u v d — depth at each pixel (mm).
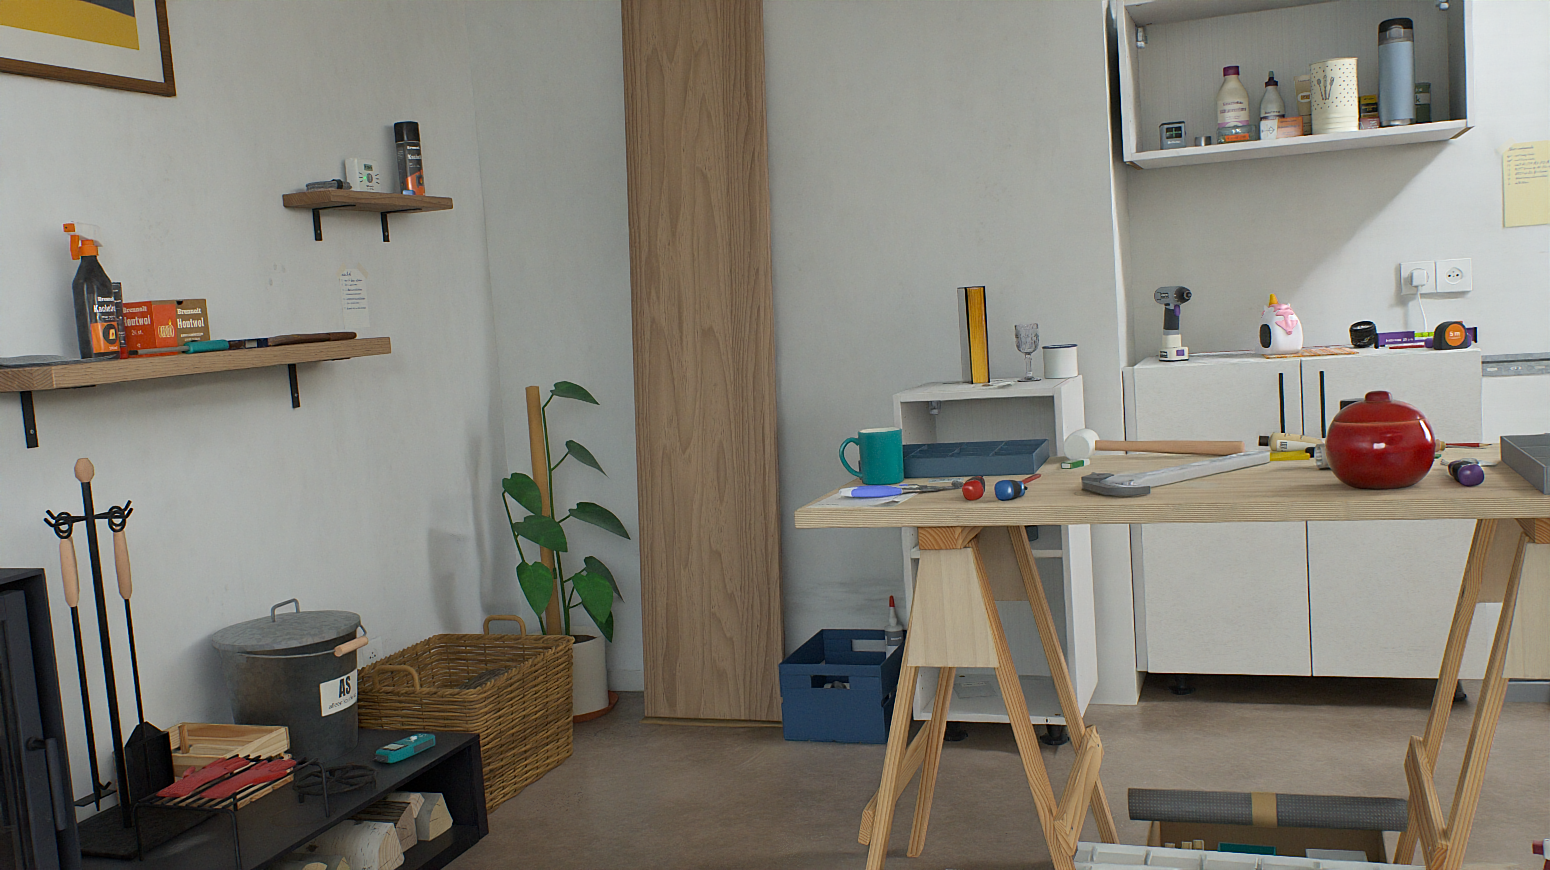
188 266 3041
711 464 3832
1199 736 3422
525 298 4170
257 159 3259
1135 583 3707
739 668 3807
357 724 3086
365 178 3567
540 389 4190
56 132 2724
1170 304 3712
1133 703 3708
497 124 4133
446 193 3996
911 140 3728
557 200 4097
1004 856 2798
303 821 2624
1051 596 3689
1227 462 2369
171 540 2967
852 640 3952
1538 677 2015
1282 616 3574
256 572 3208
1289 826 2500
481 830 3091
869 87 3749
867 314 3825
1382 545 3475
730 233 3810
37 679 2121
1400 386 3418
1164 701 3718
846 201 3807
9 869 2083
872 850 2402
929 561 2297
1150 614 3685
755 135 3784
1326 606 3536
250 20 3253
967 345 3529
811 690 3587
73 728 2713
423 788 3118
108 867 2465
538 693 3447
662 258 3879
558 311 4139
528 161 4113
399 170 3719
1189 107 3855
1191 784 3110
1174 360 3711
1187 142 3868
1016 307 3688
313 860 2767
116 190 2860
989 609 2287
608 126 4015
